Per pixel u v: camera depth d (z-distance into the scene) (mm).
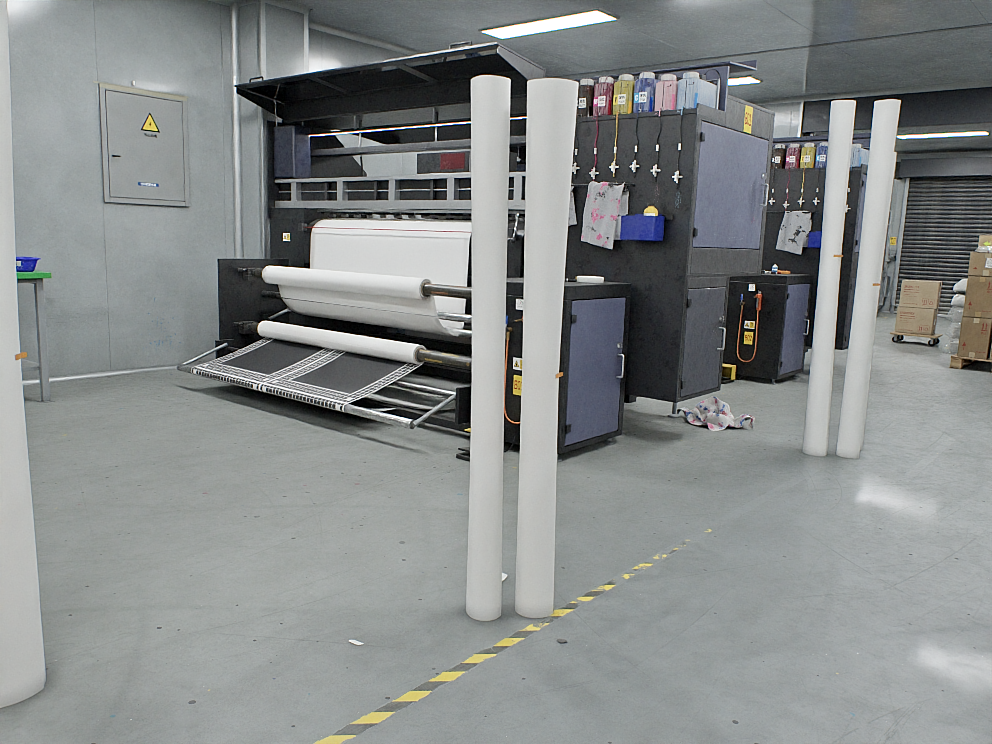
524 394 2285
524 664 2105
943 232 13989
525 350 2265
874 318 4382
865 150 6600
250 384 4997
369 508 3258
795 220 6842
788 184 6905
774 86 8885
